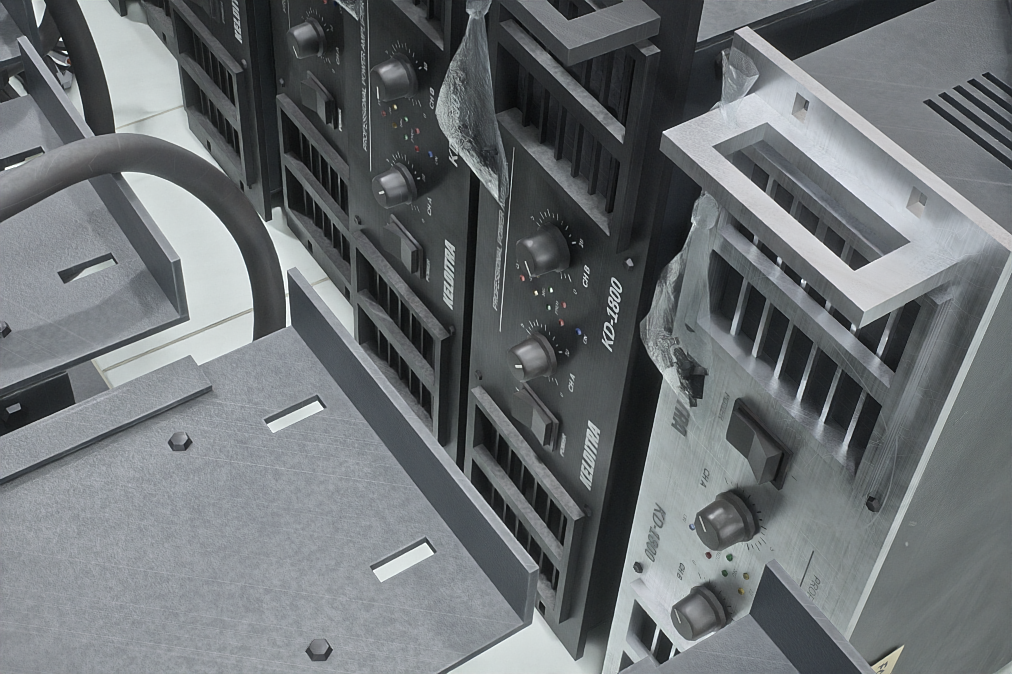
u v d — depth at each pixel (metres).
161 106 1.287
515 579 0.394
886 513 0.592
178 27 1.168
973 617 0.792
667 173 0.632
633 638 0.843
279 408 0.448
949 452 0.583
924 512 0.616
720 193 0.522
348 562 0.412
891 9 0.649
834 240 0.561
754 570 0.700
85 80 0.638
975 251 0.491
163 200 1.206
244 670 0.387
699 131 0.539
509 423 0.879
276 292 0.560
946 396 0.533
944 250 0.503
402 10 0.784
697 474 0.709
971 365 0.533
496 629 0.400
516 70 0.717
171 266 0.454
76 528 0.414
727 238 0.597
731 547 0.710
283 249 1.175
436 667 0.391
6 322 0.465
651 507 0.764
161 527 0.416
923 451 0.556
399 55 0.817
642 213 0.656
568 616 0.918
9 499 0.420
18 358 0.456
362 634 0.397
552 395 0.813
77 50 0.627
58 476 0.426
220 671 0.387
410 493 0.429
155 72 1.318
